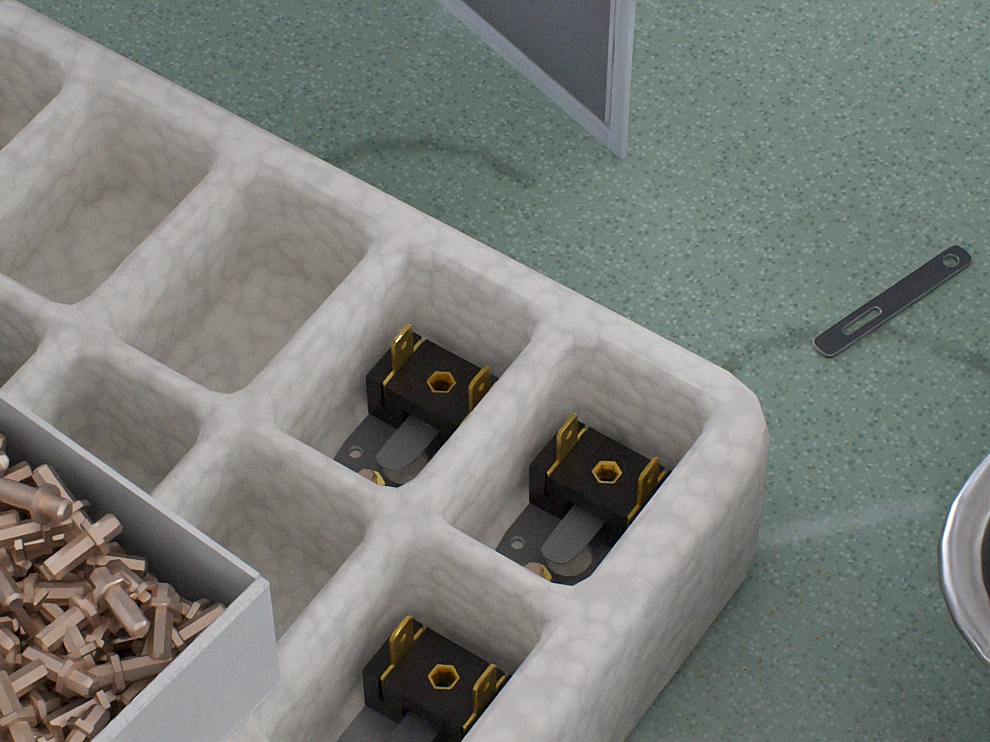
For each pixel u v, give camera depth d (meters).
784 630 0.570
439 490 0.537
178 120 0.591
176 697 0.480
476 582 0.529
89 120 0.600
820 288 0.621
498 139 0.647
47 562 0.492
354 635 0.531
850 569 0.578
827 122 0.649
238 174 0.583
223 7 0.672
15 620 0.497
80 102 0.595
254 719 0.509
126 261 0.570
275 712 0.516
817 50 0.662
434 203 0.636
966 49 0.662
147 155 0.605
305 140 0.647
